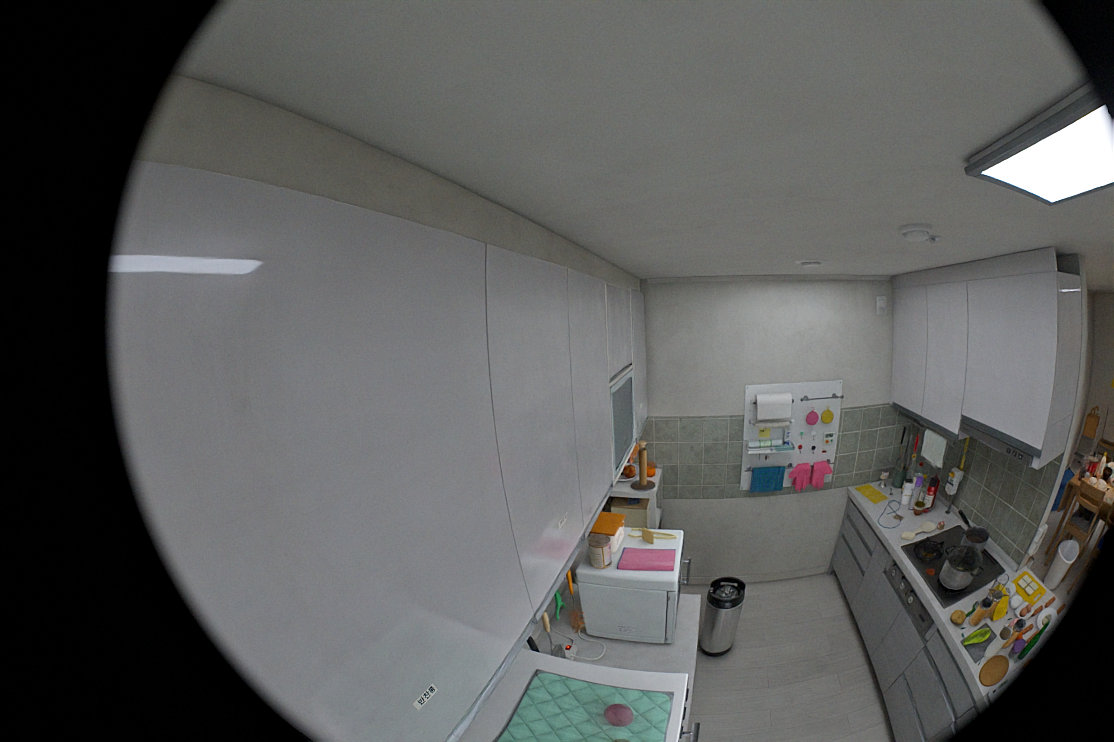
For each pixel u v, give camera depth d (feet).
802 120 1.061
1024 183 0.743
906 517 4.654
